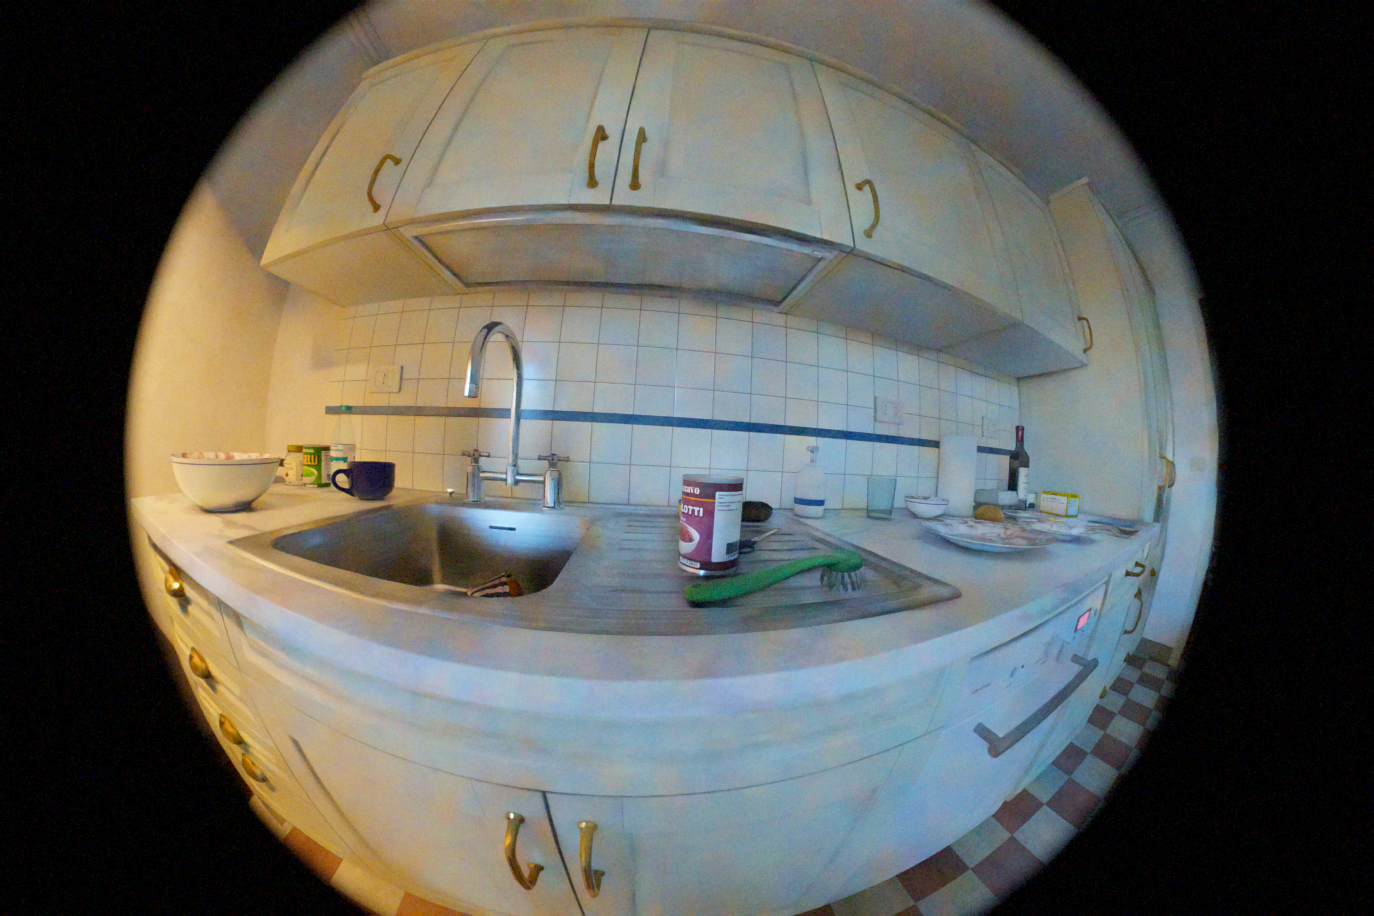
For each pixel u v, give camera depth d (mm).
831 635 207
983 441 902
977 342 737
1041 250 578
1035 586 232
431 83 371
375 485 501
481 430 718
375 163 368
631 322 756
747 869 216
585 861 157
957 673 234
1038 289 565
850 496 832
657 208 441
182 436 281
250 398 543
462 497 621
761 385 796
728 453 789
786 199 472
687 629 215
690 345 774
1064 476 726
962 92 591
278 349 620
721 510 339
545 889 186
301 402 645
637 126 431
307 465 497
